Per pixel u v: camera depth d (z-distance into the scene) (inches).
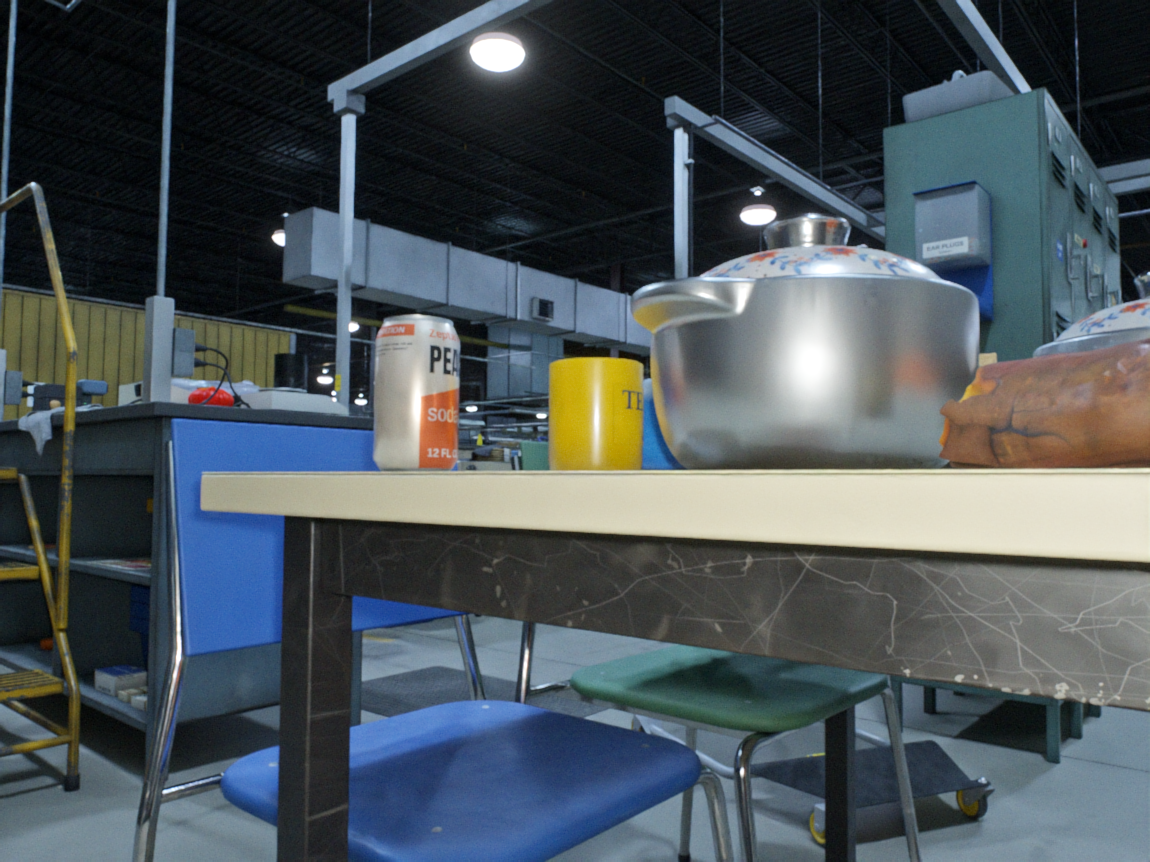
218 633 35.73
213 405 83.75
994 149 94.97
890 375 19.88
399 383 25.54
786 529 13.84
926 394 20.25
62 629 82.05
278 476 23.40
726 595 16.86
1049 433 14.77
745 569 16.62
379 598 23.73
